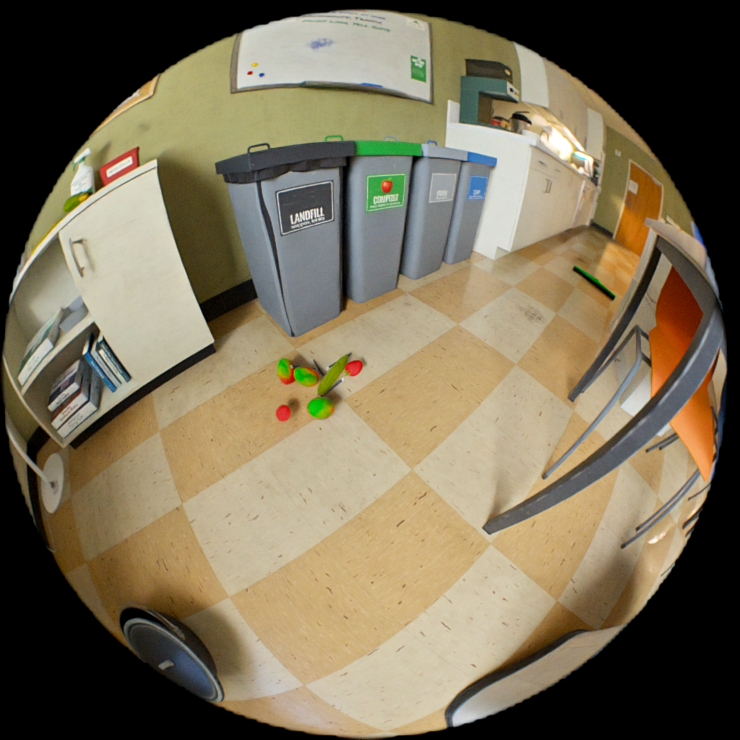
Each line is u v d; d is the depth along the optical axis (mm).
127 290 571
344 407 835
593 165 2439
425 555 543
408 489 663
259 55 392
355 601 469
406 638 398
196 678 168
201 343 887
